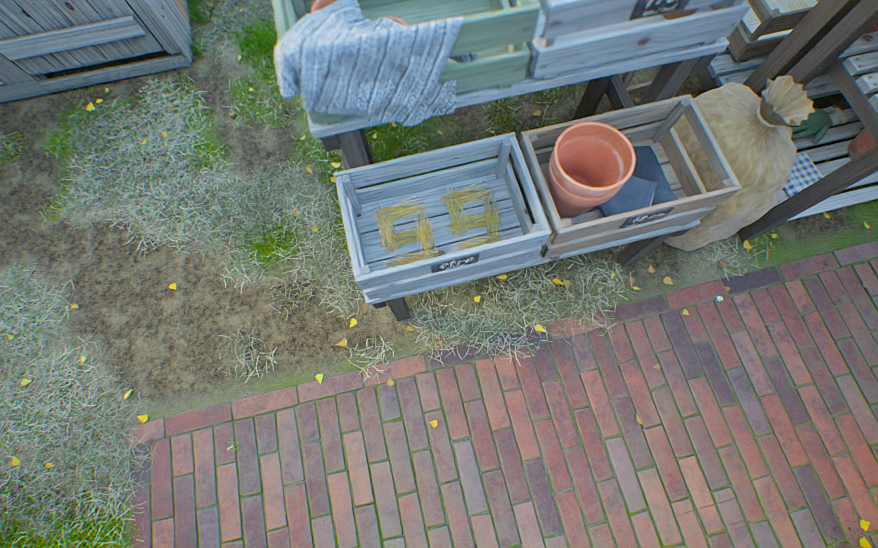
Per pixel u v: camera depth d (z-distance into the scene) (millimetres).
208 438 1192
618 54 809
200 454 1179
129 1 1333
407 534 1114
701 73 1396
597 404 1211
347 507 1135
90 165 1466
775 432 1183
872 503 1126
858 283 1317
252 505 1139
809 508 1126
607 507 1129
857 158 970
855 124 1345
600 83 1224
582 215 1042
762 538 1102
